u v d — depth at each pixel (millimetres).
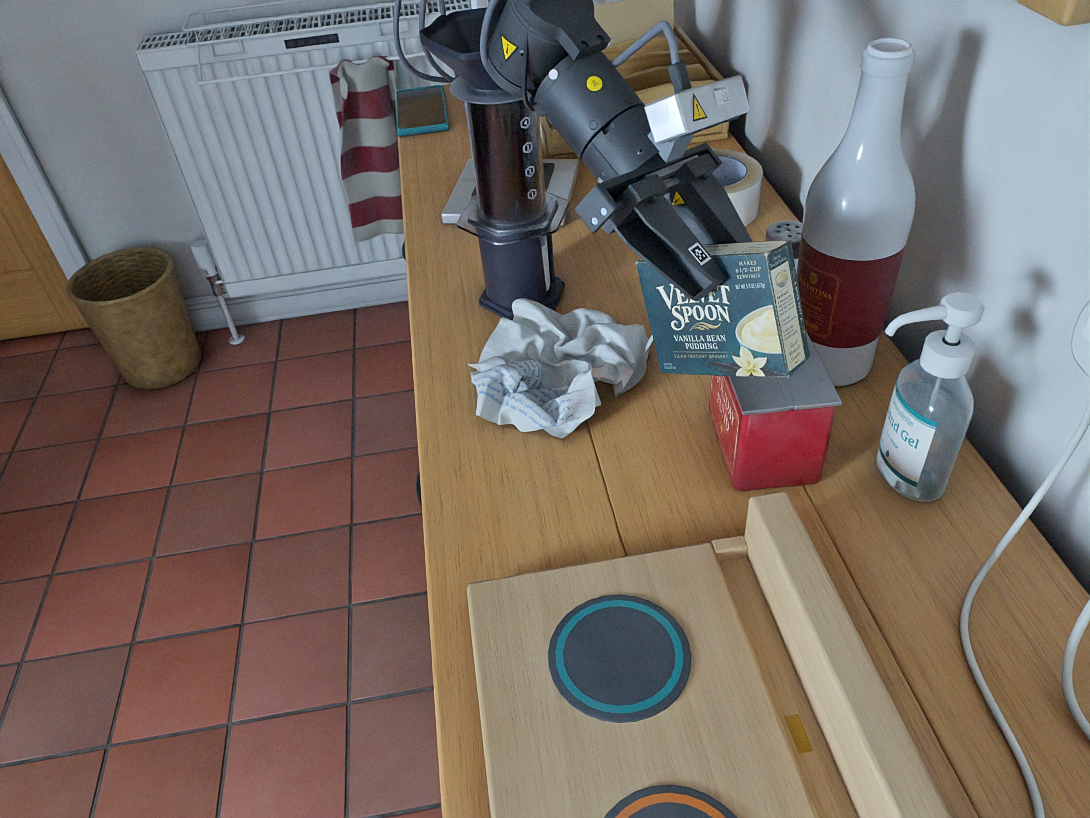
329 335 2229
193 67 1742
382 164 1832
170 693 1474
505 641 559
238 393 2077
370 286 2280
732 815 465
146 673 1507
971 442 726
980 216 664
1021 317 634
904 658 550
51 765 1391
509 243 806
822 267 675
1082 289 567
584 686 528
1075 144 552
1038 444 638
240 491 1827
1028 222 610
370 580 1624
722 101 549
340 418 1980
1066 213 570
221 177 1905
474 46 754
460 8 1826
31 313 2269
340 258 2078
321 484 1825
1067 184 565
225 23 1787
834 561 611
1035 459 644
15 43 1780
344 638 1531
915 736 512
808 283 697
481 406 728
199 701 1458
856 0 801
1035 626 561
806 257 687
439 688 559
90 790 1354
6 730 1444
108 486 1868
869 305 686
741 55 1118
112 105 1891
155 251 2062
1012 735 503
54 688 1498
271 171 1907
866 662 483
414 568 1637
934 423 592
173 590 1641
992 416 690
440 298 898
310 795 1322
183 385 2116
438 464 714
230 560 1686
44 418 2060
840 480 668
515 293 845
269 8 1811
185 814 1314
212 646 1539
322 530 1730
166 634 1566
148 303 1952
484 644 558
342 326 2255
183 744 1401
